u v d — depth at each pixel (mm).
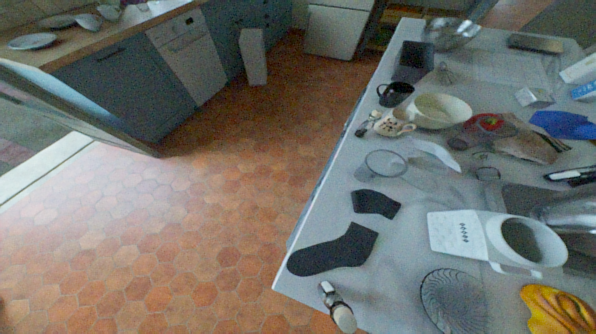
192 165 1502
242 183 1411
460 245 328
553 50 800
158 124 1479
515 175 484
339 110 1862
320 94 2003
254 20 1905
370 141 549
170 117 1551
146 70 1201
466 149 532
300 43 2639
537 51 827
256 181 1420
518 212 394
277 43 2640
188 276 1078
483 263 373
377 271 365
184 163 1512
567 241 319
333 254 375
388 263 373
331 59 2399
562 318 297
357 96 1984
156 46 1171
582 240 298
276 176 1444
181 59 1372
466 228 326
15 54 830
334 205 440
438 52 835
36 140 1650
